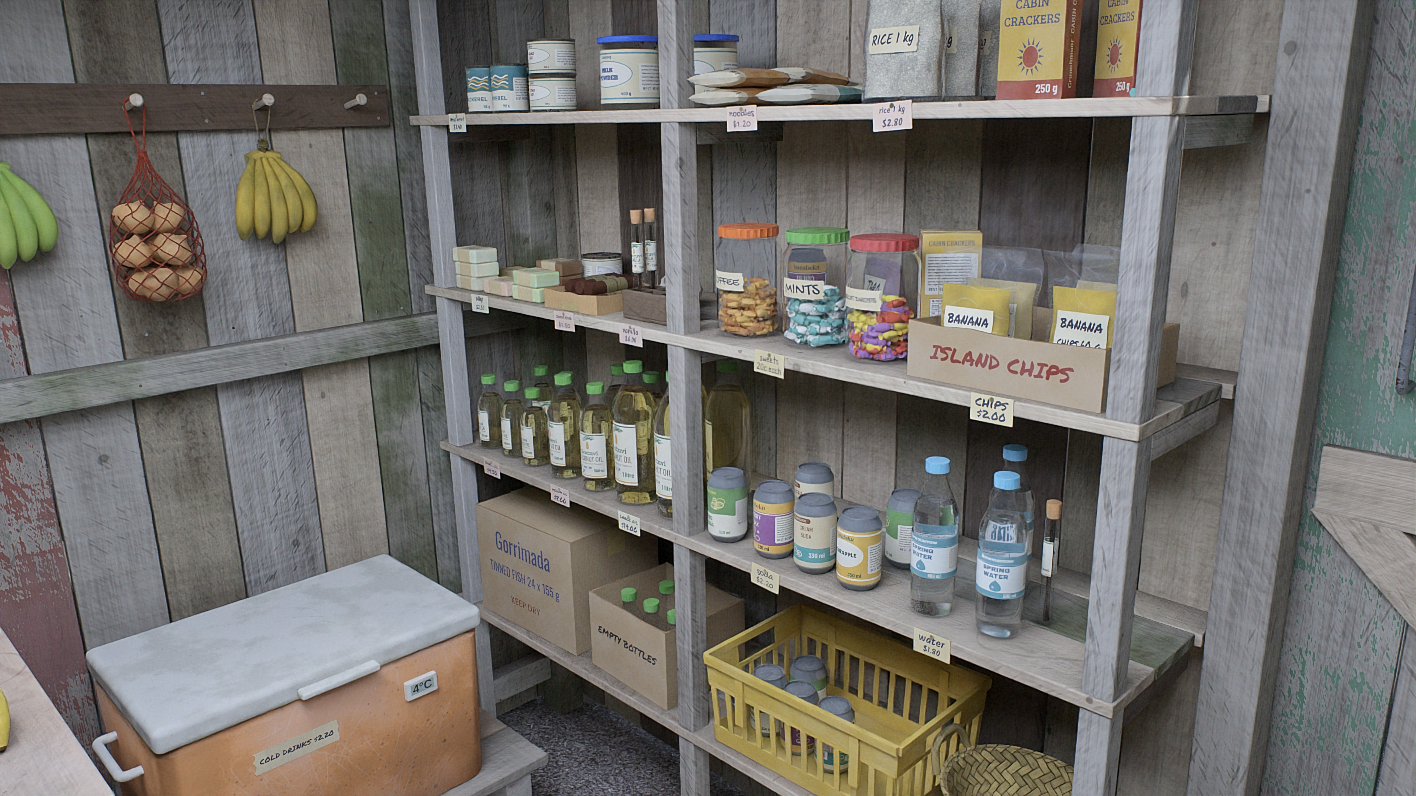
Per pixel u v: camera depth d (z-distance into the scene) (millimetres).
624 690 2088
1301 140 1246
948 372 1391
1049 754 1782
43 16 1759
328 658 1856
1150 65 1106
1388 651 1384
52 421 1879
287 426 2190
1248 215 1379
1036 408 1282
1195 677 1564
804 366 1546
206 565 2123
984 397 1331
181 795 1695
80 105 1802
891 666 1914
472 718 2090
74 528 1936
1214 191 1404
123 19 1843
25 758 1049
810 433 2030
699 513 1842
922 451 1844
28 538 1886
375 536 2384
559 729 2728
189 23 1919
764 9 1897
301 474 2231
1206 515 1502
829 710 1785
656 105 1789
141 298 1946
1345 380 1355
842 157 1838
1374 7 1227
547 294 2006
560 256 2501
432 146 2186
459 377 2335
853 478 1974
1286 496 1343
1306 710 1476
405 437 2392
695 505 1831
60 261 1842
